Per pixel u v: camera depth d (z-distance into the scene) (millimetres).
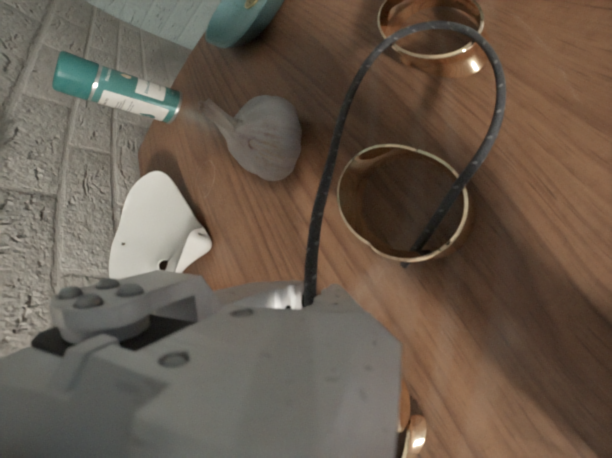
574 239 107
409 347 153
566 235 109
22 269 247
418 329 152
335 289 108
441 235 150
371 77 188
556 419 101
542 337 110
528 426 107
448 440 129
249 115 191
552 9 118
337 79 207
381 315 167
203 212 298
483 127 140
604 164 101
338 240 191
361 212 177
